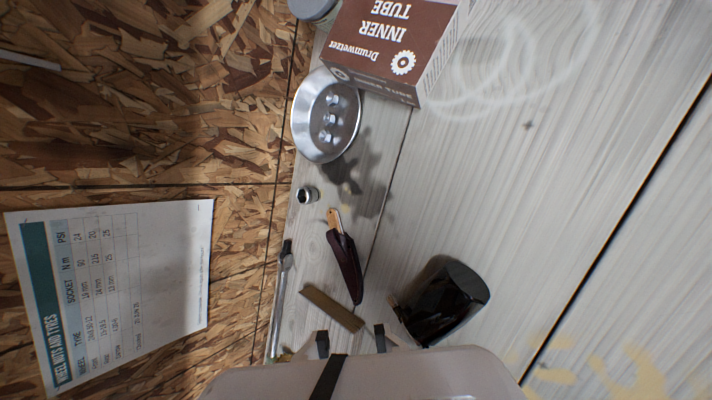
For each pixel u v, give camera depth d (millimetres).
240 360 587
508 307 255
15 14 199
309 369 156
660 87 178
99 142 264
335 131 373
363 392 134
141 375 400
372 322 377
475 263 272
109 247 301
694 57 167
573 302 221
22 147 226
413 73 221
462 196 274
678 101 173
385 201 346
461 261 281
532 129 228
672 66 174
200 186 365
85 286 296
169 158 320
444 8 210
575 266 217
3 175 223
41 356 288
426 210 303
